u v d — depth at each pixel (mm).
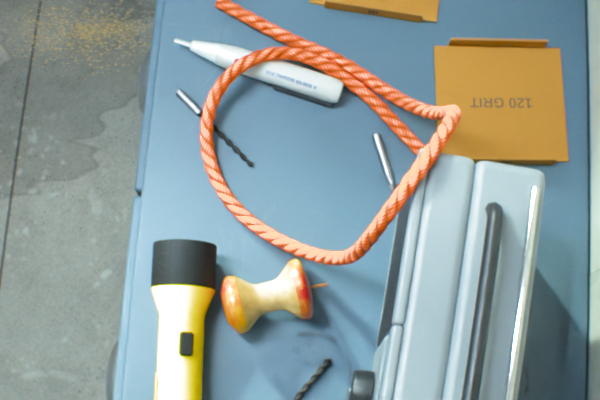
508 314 702
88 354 1888
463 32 914
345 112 895
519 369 695
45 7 2056
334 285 858
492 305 704
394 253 814
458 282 710
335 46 910
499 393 689
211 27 914
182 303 810
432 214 719
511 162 879
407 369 693
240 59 872
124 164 1976
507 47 909
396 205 721
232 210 863
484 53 907
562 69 906
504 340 698
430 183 725
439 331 699
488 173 726
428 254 712
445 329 700
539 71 903
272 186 879
